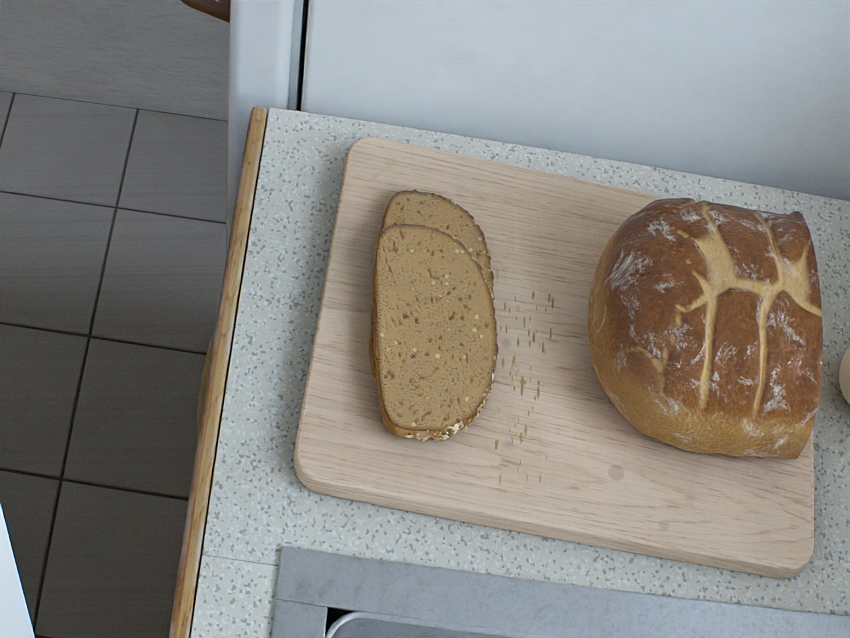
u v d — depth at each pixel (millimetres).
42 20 2149
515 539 979
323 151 1118
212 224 2194
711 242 989
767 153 1156
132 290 2121
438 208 1069
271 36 1105
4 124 2242
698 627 958
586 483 985
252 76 1139
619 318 980
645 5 1050
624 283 986
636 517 976
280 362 1024
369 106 1155
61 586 1887
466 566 965
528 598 955
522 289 1055
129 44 2177
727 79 1098
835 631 967
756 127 1135
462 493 970
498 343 1010
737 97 1112
